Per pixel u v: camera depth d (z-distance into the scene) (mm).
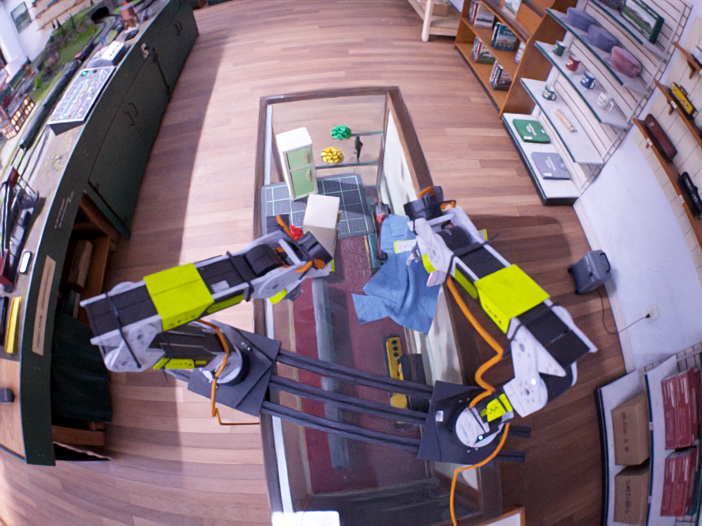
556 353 305
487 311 400
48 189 1237
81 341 1369
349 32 3188
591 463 1352
